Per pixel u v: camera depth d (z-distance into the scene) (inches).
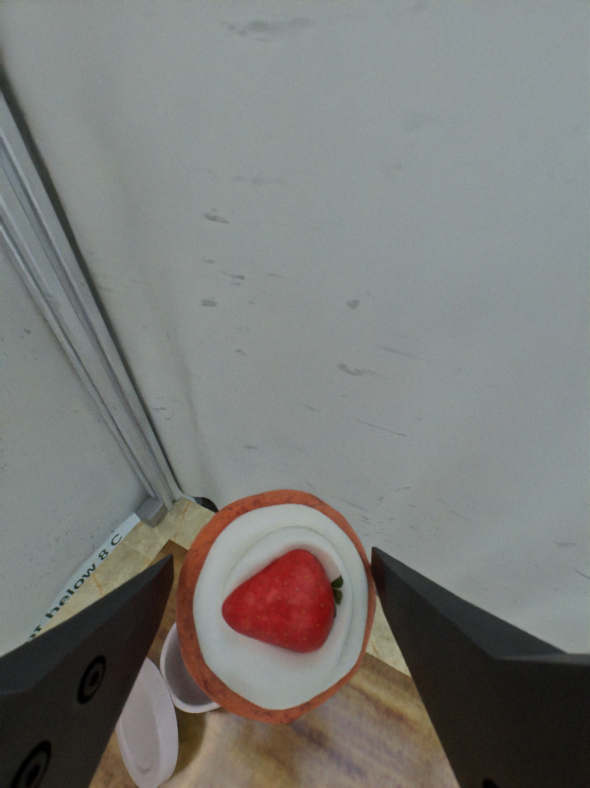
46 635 2.62
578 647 11.23
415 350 6.49
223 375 10.01
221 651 3.36
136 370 12.03
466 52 3.80
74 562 15.06
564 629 11.30
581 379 5.63
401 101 4.38
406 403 7.44
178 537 16.91
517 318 5.62
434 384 6.86
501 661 2.26
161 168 6.40
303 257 6.60
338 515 4.85
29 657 2.37
